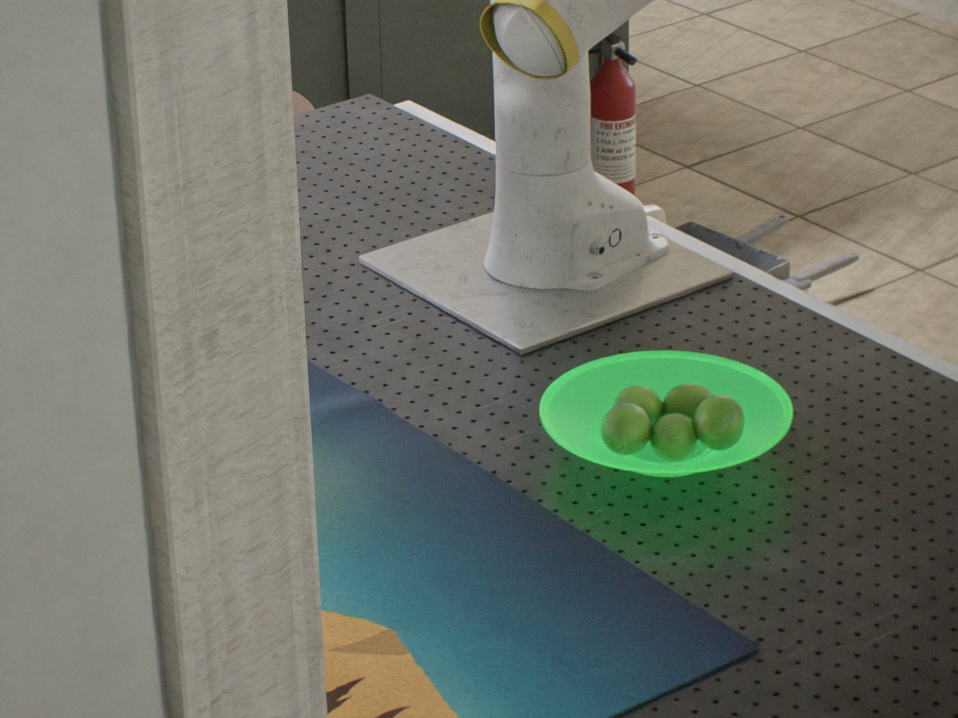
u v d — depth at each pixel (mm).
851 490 2720
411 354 3034
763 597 2550
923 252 4894
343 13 4740
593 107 5034
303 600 1359
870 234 4972
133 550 1292
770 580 2575
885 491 2715
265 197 1254
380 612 2549
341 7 4734
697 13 6070
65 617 1282
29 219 1190
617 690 2413
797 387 2924
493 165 3506
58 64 1170
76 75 1178
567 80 3095
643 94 5640
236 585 1324
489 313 3097
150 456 1271
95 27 1175
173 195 1212
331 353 3050
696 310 3103
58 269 1208
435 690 2427
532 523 2684
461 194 3427
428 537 2667
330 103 4795
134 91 1179
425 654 2481
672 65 5783
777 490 2727
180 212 1219
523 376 2975
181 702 1327
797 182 5201
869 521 2664
